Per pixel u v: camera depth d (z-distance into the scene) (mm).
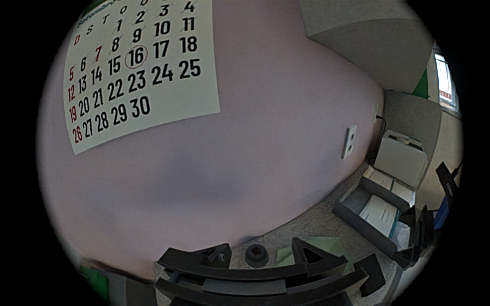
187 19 98
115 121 104
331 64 230
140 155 139
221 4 106
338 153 368
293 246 80
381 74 267
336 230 290
